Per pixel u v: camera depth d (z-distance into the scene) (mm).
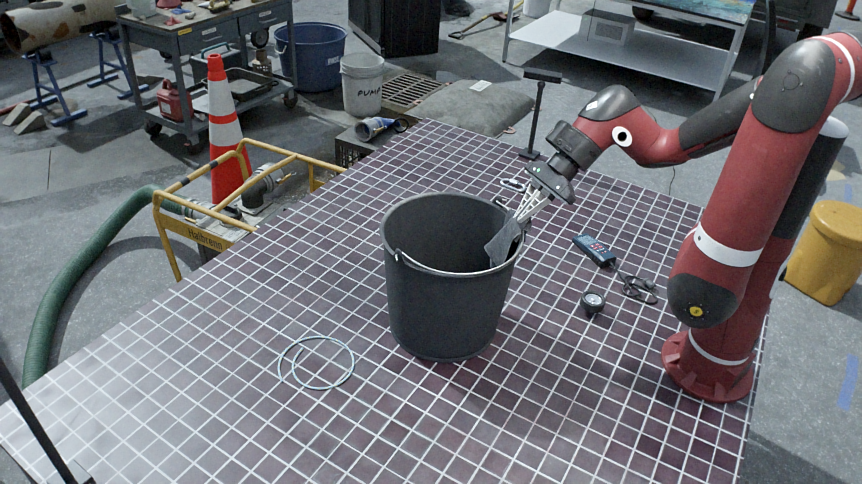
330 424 1105
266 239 1562
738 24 3953
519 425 1126
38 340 2133
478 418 1135
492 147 2060
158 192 2047
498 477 1033
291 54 3882
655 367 1264
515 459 1064
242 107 3687
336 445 1068
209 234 2030
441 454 1066
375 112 4085
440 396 1174
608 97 1100
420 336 1205
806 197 950
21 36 3411
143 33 3191
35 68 3782
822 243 2590
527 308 1399
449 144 2060
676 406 1178
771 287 1071
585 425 1133
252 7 3424
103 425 1062
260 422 1098
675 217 1761
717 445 1102
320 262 1497
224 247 2027
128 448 1028
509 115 4081
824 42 709
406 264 1089
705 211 892
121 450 1023
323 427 1098
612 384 1220
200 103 3705
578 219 1721
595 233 1668
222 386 1160
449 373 1225
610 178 1931
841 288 2620
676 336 1330
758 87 775
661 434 1121
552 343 1310
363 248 1553
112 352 1210
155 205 2116
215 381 1169
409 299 1153
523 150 2030
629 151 1146
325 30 4518
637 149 1131
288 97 4042
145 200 2700
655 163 1136
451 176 1881
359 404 1147
